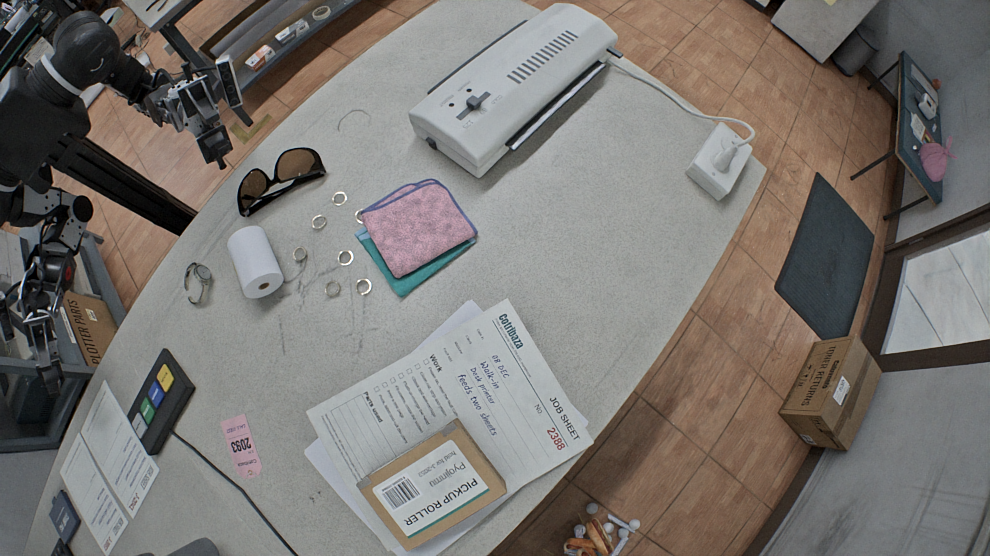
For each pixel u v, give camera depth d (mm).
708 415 1306
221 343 477
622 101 560
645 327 483
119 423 442
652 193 524
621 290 493
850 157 1590
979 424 505
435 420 450
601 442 1294
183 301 490
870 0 1099
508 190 523
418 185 511
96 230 1495
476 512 425
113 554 384
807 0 1441
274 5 1425
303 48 1707
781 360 1346
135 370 466
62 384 809
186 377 459
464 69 501
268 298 492
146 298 491
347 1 1508
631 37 1712
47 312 363
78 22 259
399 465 395
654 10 1779
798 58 1757
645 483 1256
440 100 476
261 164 539
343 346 478
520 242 507
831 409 1037
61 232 416
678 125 552
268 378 468
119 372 463
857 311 1388
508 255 503
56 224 420
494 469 423
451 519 381
